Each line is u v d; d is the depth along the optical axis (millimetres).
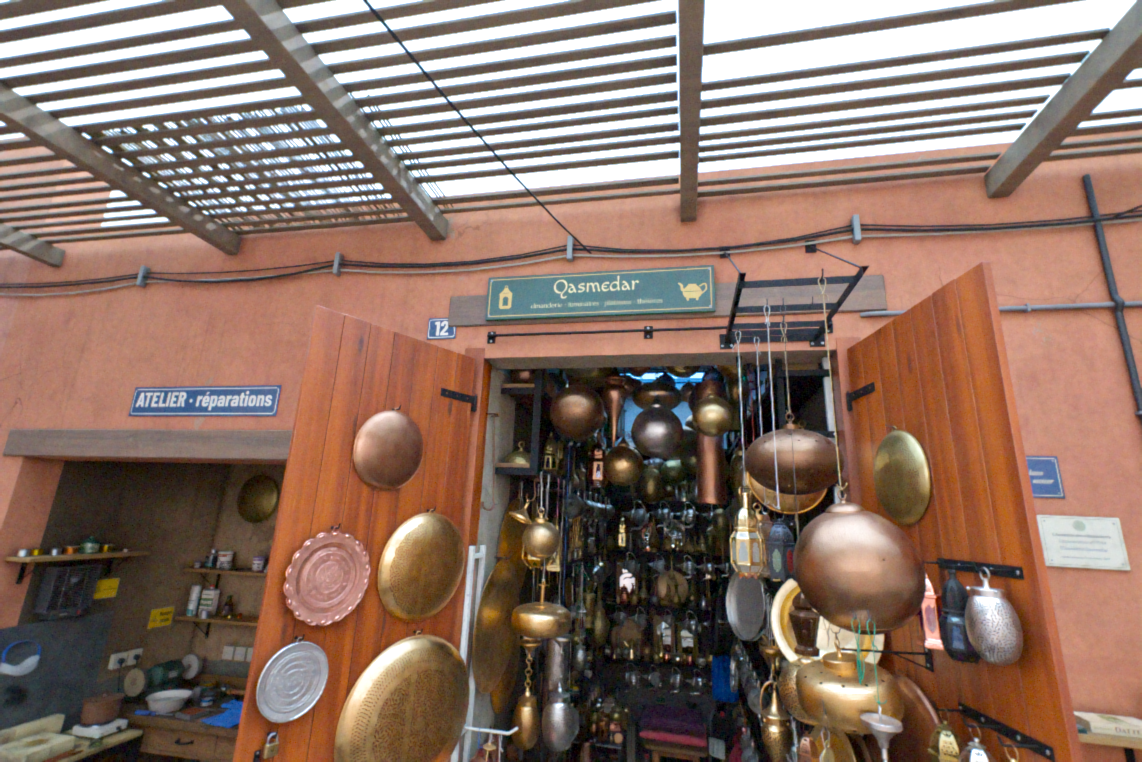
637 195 2487
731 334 2214
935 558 1574
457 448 2338
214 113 2085
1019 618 1269
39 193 2692
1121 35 1561
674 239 2474
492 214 2718
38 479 2995
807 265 2313
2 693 2834
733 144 2131
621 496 5234
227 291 2943
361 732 1794
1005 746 1205
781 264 2338
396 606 1974
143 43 1786
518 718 2707
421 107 2005
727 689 4261
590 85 1871
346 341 1987
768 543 1701
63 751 2831
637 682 4511
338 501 1885
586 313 2436
